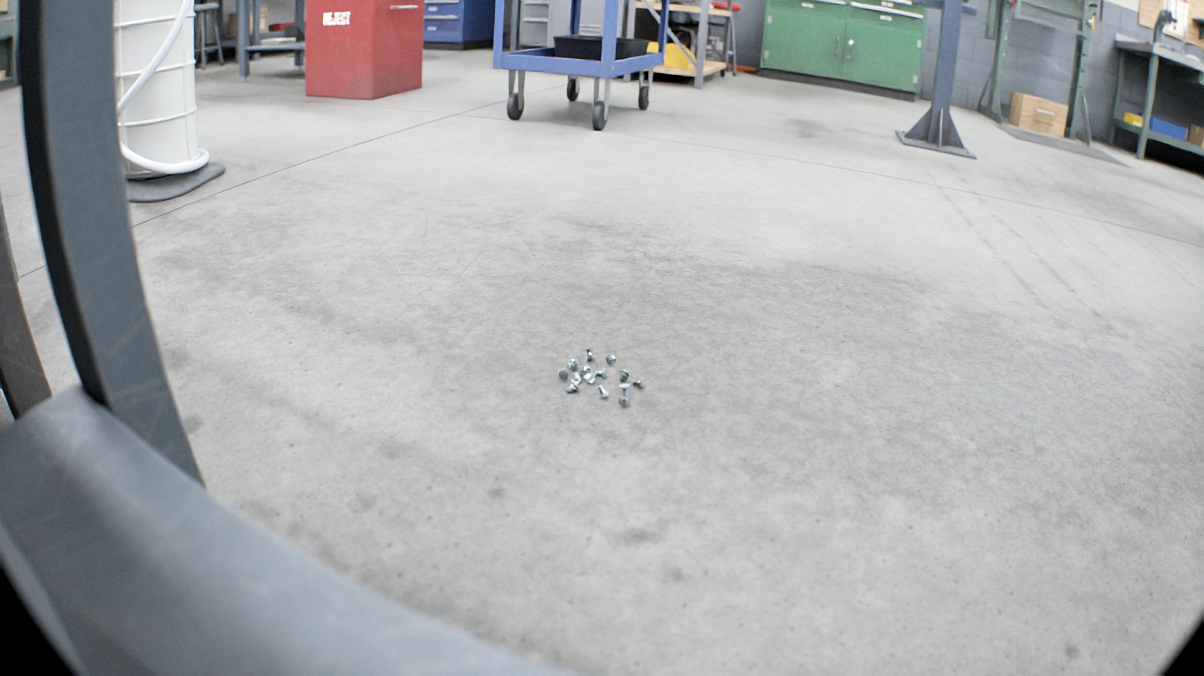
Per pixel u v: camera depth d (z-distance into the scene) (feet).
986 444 2.037
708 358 2.624
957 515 1.689
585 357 2.572
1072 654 1.056
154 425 0.940
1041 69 13.797
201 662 0.459
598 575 1.503
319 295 2.853
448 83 10.145
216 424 1.835
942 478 1.873
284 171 4.816
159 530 0.624
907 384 2.461
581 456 1.981
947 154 7.761
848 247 4.017
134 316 0.890
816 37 14.020
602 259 3.558
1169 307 3.275
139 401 0.903
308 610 0.584
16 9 13.361
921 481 1.867
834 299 3.244
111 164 0.803
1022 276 3.712
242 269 3.019
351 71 8.258
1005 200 5.691
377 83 8.362
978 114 13.814
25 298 2.288
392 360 2.406
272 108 7.656
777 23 14.215
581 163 5.551
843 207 4.888
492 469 1.877
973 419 2.199
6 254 1.080
